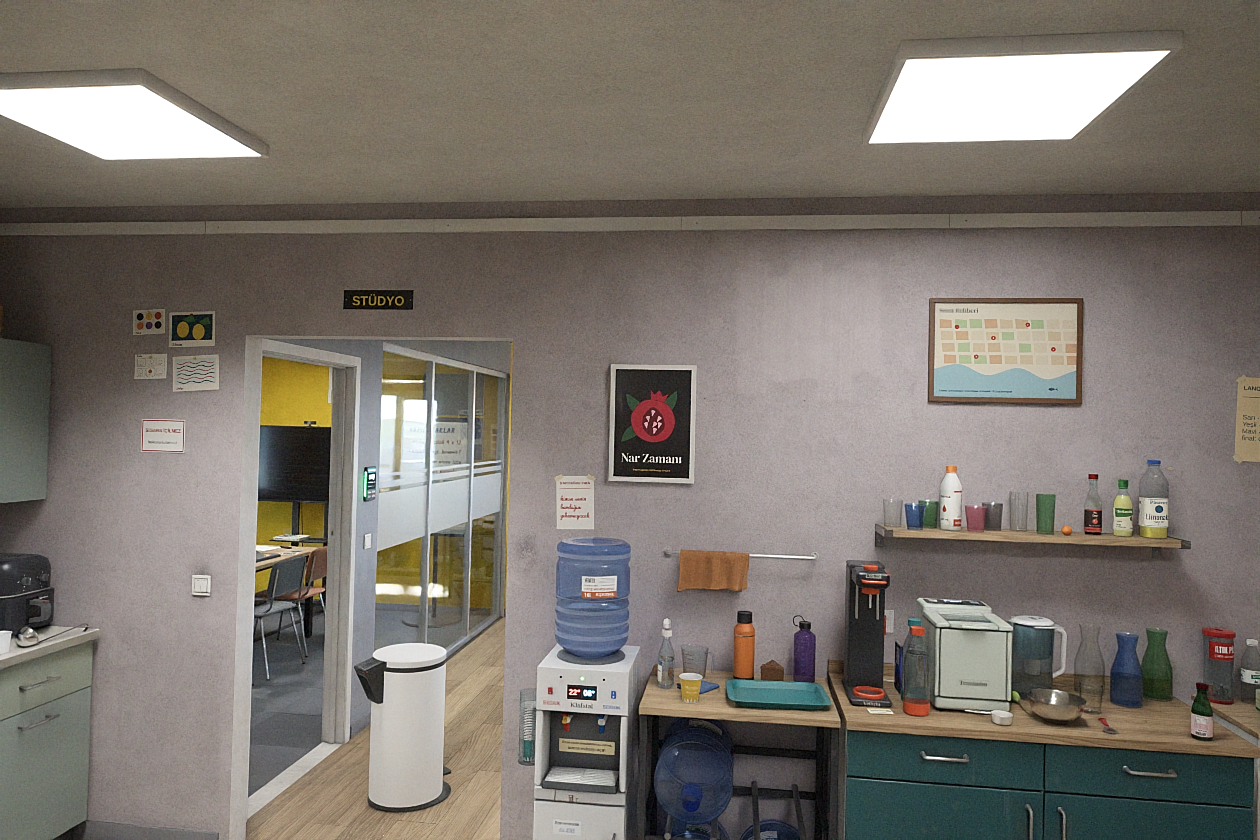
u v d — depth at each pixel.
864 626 2.907
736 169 2.905
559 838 2.877
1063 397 3.076
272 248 3.517
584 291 3.336
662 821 3.247
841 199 3.212
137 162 2.989
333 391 4.759
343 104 2.399
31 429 3.510
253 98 2.370
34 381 3.520
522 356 3.364
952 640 2.730
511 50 2.029
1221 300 3.025
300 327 3.492
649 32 1.920
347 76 2.204
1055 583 3.077
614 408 3.289
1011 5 1.762
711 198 3.274
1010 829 2.580
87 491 3.604
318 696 5.506
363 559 4.917
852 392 3.189
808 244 3.224
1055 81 2.041
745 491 3.234
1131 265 3.068
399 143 2.720
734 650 3.093
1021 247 3.120
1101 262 3.082
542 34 1.943
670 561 3.266
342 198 3.403
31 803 3.252
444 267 3.415
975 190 3.084
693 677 2.871
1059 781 2.564
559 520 3.327
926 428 3.150
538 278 3.362
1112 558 3.053
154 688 3.542
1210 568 3.009
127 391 3.590
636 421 3.283
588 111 2.407
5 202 3.596
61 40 2.033
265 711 5.198
